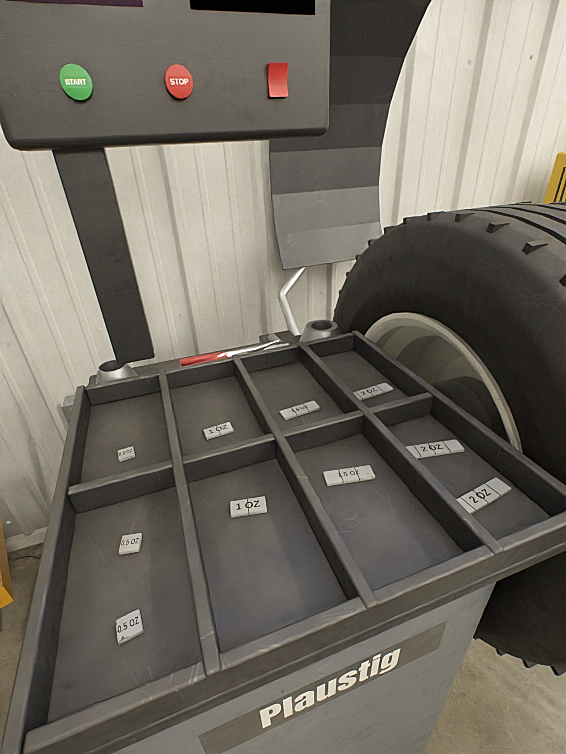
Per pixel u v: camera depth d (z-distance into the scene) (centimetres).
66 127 43.0
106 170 48.6
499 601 52.0
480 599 45.9
